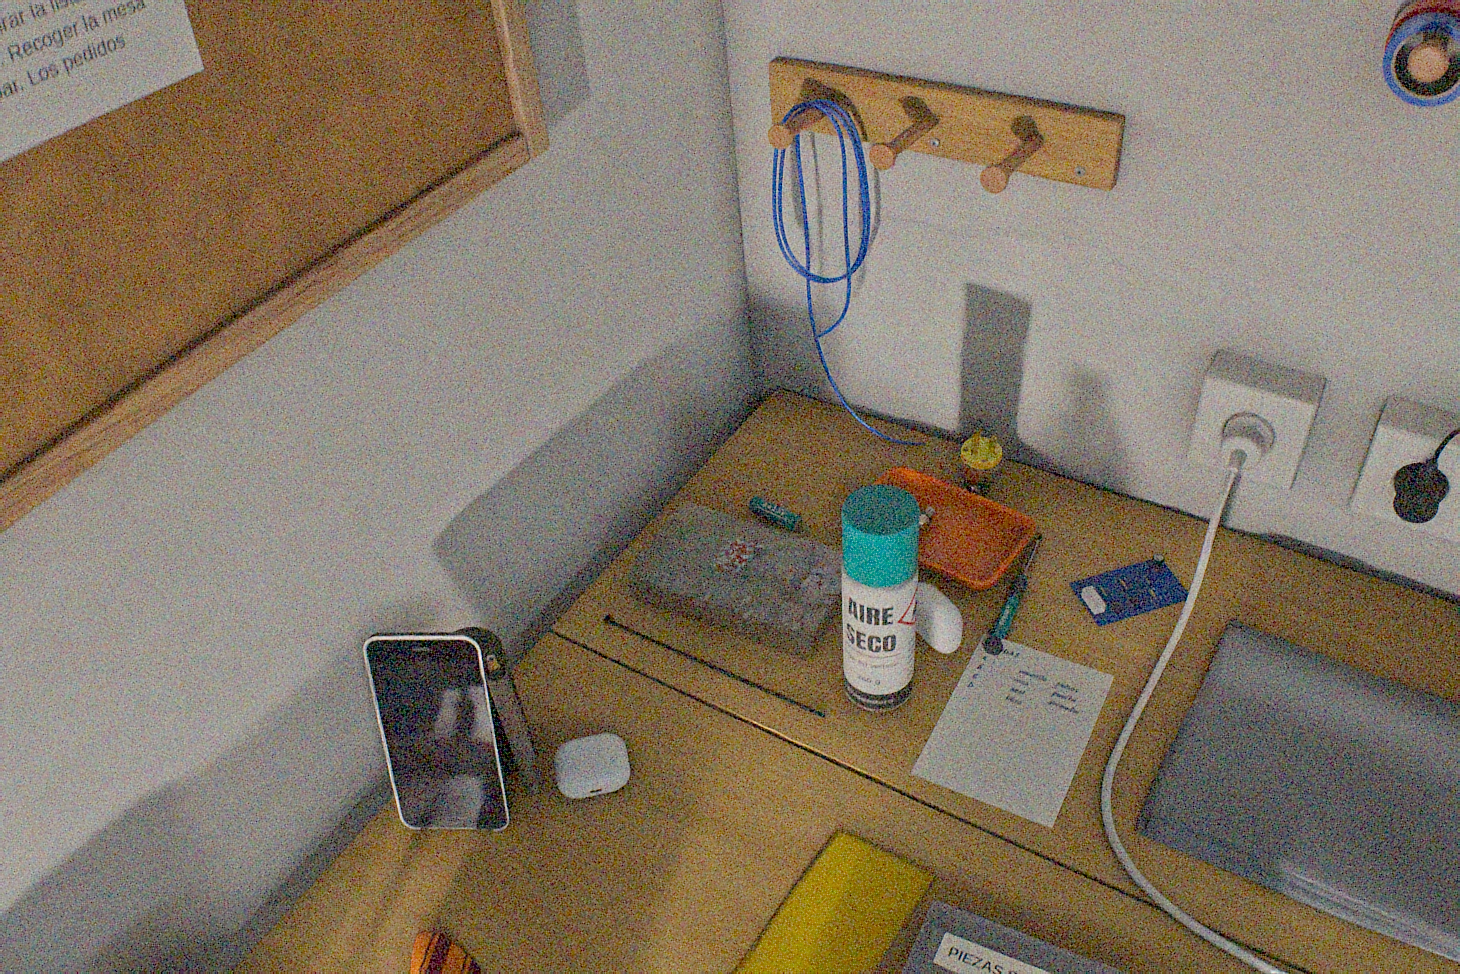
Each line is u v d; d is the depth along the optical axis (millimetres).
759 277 1111
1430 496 789
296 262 649
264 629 736
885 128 914
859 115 920
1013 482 1048
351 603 798
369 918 781
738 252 1093
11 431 534
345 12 619
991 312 988
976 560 978
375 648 771
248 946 813
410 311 758
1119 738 831
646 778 849
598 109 853
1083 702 863
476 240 789
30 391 536
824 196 1009
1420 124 705
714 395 1142
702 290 1060
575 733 884
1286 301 833
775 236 1068
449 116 711
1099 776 815
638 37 864
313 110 624
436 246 759
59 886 653
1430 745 788
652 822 821
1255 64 742
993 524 1006
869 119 917
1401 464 814
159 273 576
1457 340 777
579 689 916
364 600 808
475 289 804
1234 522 980
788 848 796
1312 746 807
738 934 752
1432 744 788
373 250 685
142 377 587
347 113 644
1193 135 796
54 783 631
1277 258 817
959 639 893
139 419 585
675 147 951
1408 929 699
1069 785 811
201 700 708
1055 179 861
